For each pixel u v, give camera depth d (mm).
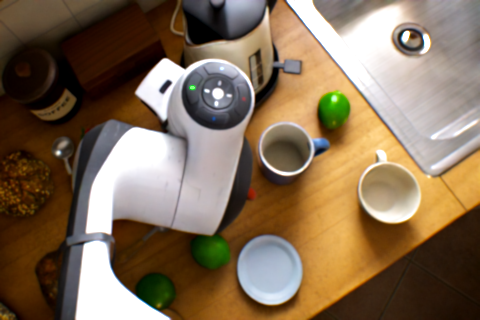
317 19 797
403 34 946
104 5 769
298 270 638
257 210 691
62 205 734
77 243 334
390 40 948
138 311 285
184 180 412
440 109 879
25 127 797
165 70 554
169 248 687
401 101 895
